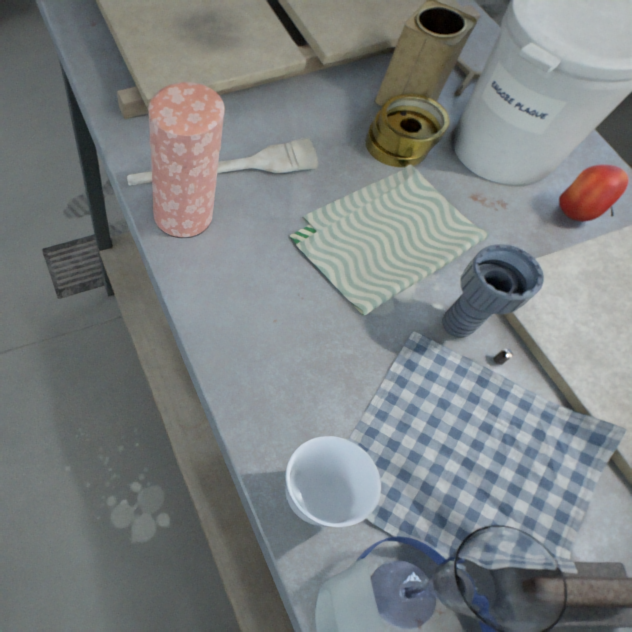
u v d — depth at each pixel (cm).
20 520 139.8
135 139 73.5
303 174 70.7
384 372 59.2
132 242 147.3
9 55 211.6
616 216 67.3
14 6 223.7
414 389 58.1
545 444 55.6
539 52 54.3
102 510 140.5
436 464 54.9
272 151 71.0
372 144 70.8
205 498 119.2
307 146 71.2
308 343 60.7
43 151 191.1
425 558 51.4
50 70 207.9
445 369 59.0
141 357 133.2
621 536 52.0
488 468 54.7
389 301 62.8
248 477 54.7
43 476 144.3
